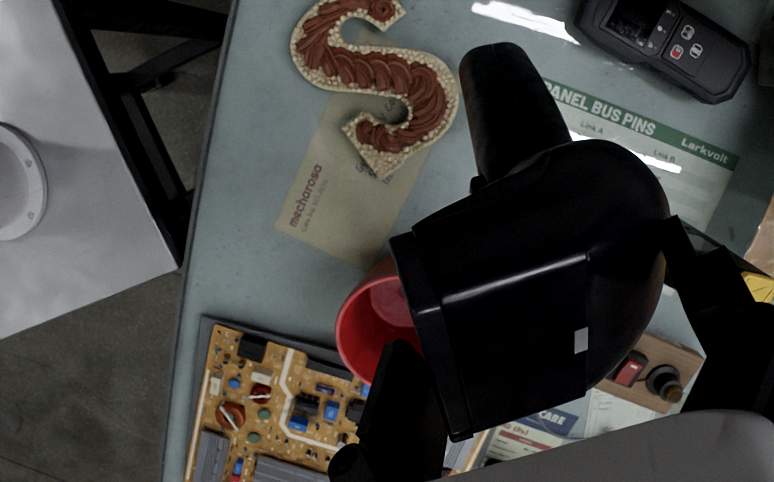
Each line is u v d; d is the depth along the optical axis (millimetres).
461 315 122
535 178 143
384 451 144
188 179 1320
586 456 88
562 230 124
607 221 124
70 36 473
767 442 71
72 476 1660
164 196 555
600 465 84
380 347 472
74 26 487
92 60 501
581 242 121
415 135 451
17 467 1673
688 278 111
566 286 123
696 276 110
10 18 464
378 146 456
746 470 68
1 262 543
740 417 76
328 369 520
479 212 137
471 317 123
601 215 125
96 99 486
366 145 458
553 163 146
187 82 1248
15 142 491
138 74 1043
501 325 127
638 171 140
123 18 593
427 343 125
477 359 132
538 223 128
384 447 145
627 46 403
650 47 402
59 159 504
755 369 86
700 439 77
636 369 470
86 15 525
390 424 148
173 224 554
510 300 122
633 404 541
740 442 72
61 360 1515
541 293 123
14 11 462
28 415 1594
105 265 535
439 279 122
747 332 94
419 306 119
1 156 476
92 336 1480
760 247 399
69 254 534
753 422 75
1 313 563
